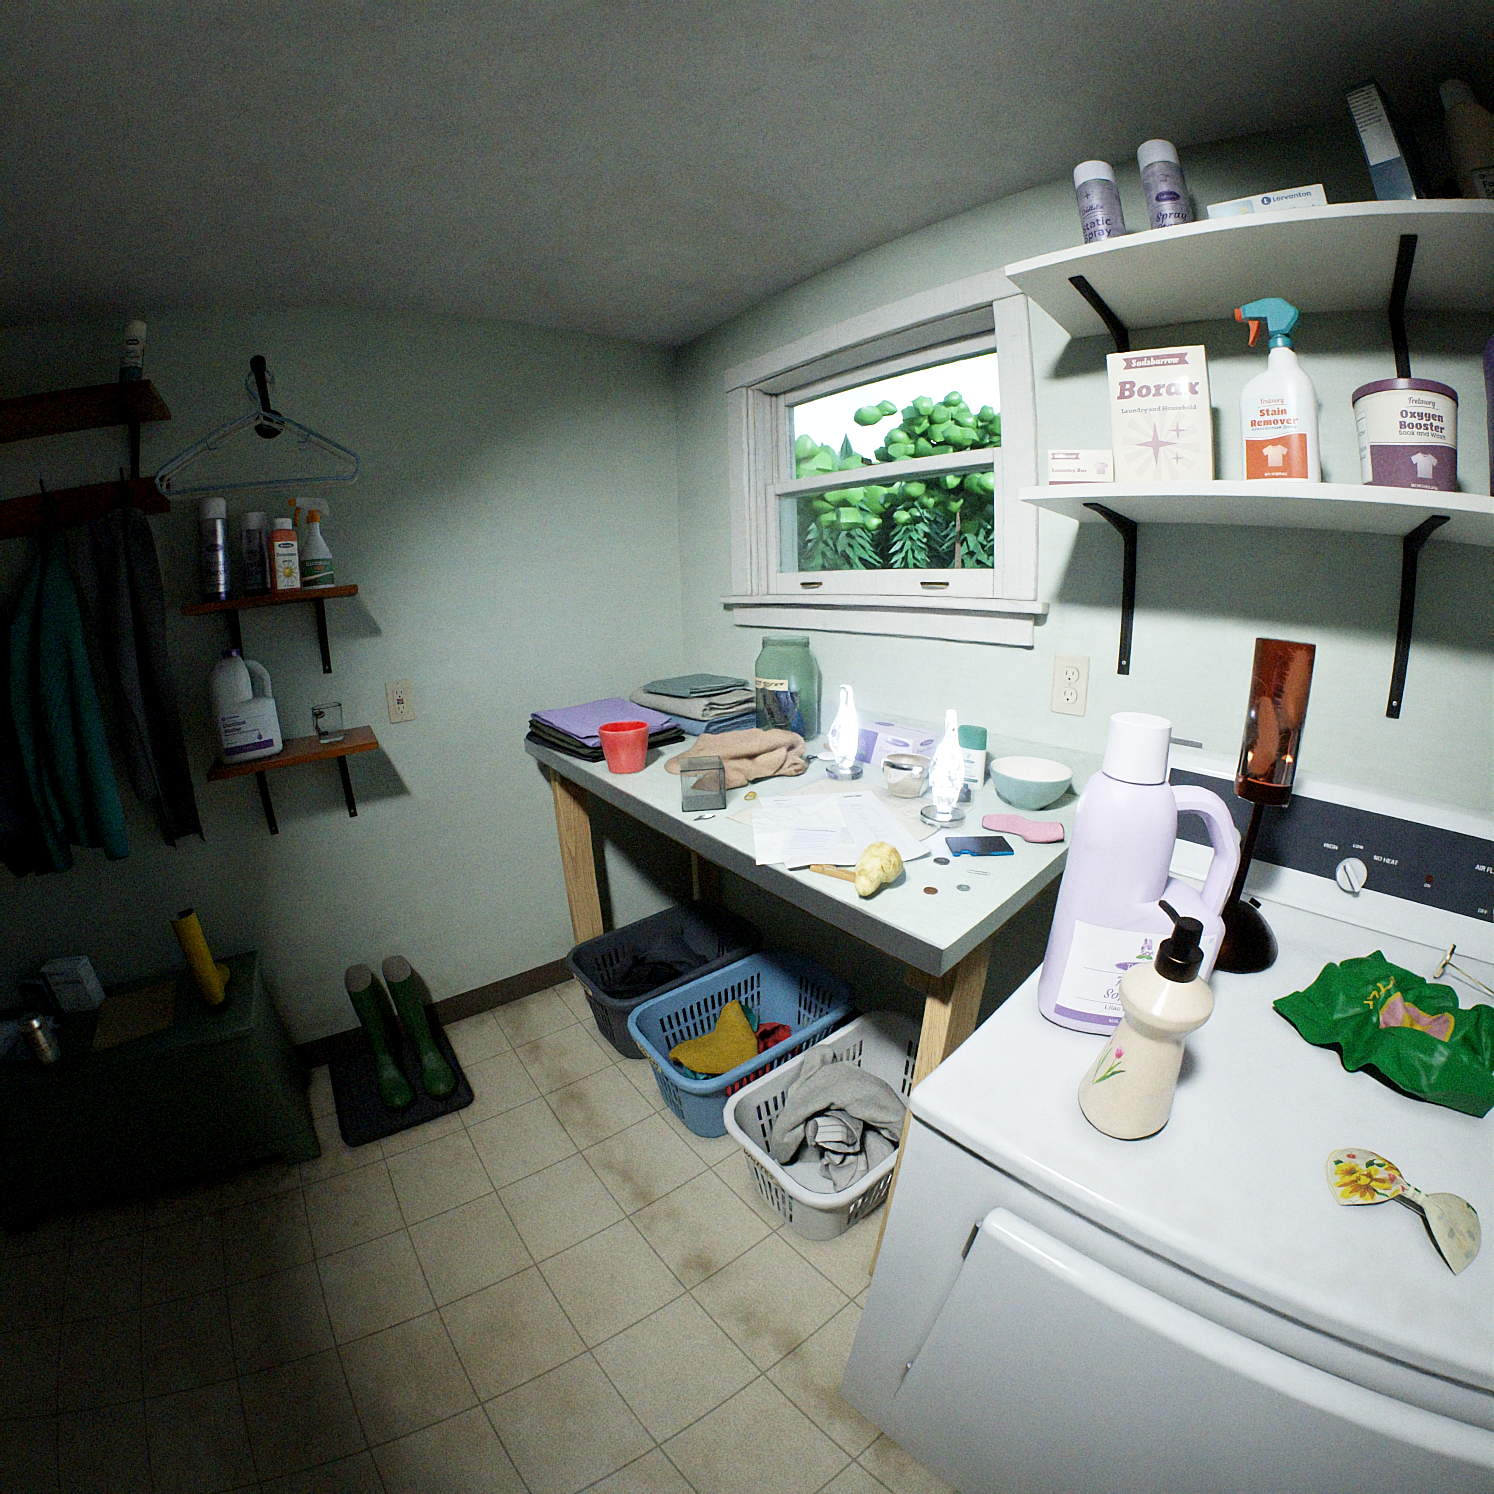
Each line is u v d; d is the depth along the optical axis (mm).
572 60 494
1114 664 925
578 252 1060
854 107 621
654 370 1679
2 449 620
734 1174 1158
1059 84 492
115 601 835
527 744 1527
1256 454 528
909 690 1293
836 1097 1066
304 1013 1331
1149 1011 299
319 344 1068
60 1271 475
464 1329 726
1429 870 425
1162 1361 213
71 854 814
